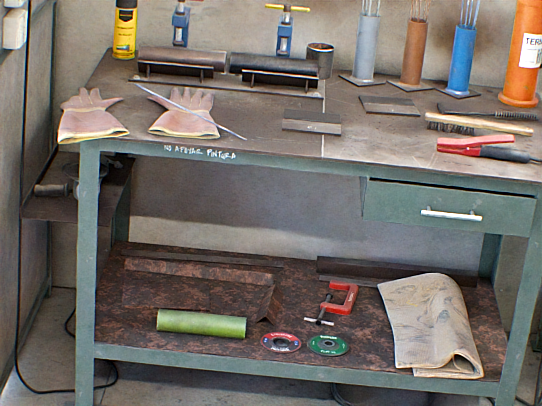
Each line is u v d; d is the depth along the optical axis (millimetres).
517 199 3042
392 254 3909
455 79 3499
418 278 3651
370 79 3525
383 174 3036
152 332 3353
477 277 3775
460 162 3031
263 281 3666
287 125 3117
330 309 3549
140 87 3304
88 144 3020
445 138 3080
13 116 3196
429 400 3623
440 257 3909
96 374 3598
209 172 3799
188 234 3897
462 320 3473
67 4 3563
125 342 3291
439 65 3622
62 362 3636
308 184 3809
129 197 3774
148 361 3298
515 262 3910
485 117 3368
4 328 3367
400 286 3632
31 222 3603
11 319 3451
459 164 3018
